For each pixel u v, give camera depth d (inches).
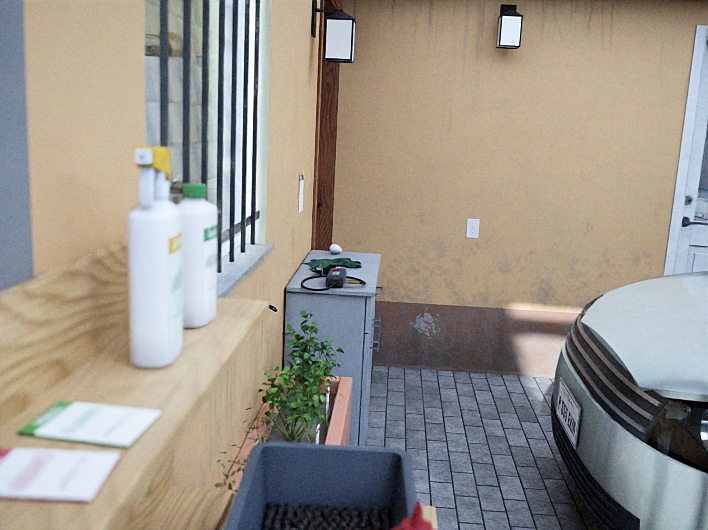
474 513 107.91
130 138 39.07
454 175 161.16
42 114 29.21
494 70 155.93
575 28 153.00
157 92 93.31
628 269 162.81
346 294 98.09
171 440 26.00
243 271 67.62
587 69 154.55
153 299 31.48
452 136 159.43
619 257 162.39
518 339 167.80
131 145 39.29
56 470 22.50
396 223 164.27
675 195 158.22
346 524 43.70
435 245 164.70
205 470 60.42
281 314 98.11
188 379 31.27
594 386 91.20
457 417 143.32
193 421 55.69
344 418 83.35
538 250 163.33
